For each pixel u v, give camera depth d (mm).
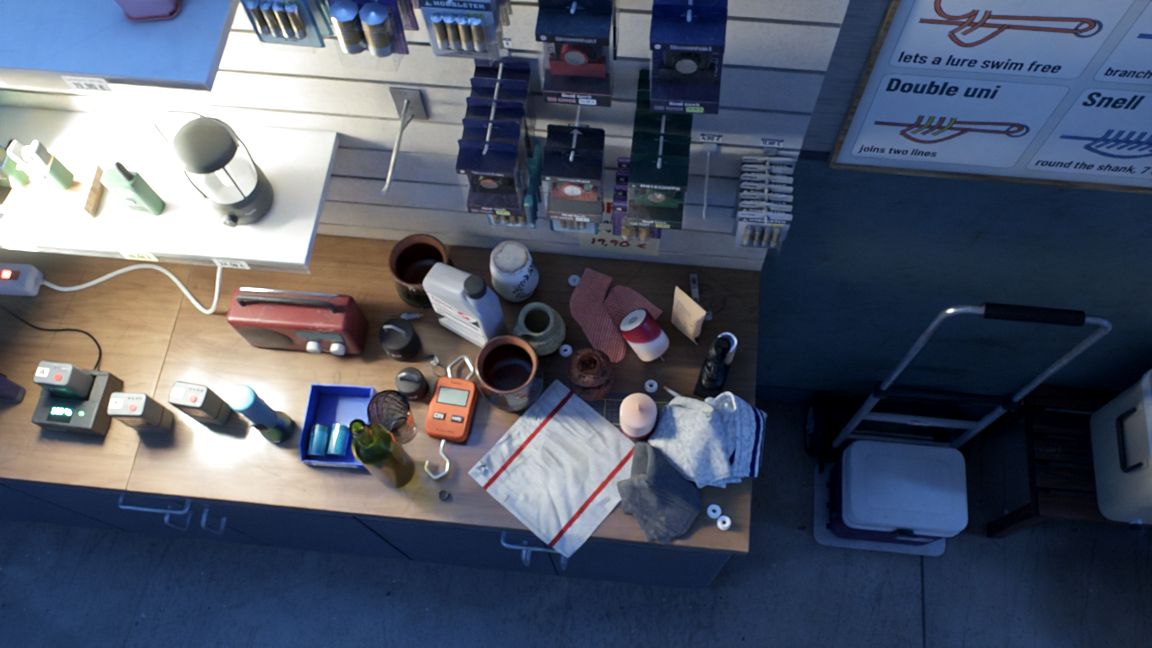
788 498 2668
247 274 1961
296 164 1592
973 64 1323
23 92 1602
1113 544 2604
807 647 2514
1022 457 2702
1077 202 1639
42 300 1945
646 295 1928
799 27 1260
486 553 2239
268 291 1781
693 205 1726
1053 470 2322
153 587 2601
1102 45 1262
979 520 2636
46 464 1811
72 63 1159
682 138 1326
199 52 1162
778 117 1451
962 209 1699
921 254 1870
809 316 2204
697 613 2552
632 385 1854
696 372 1862
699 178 1637
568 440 1809
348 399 1849
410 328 1834
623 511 1754
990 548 2606
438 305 1791
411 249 1901
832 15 1233
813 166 1619
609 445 1804
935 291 2016
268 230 1544
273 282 1953
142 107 1608
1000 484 2673
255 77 1493
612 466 1788
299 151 1601
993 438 2725
